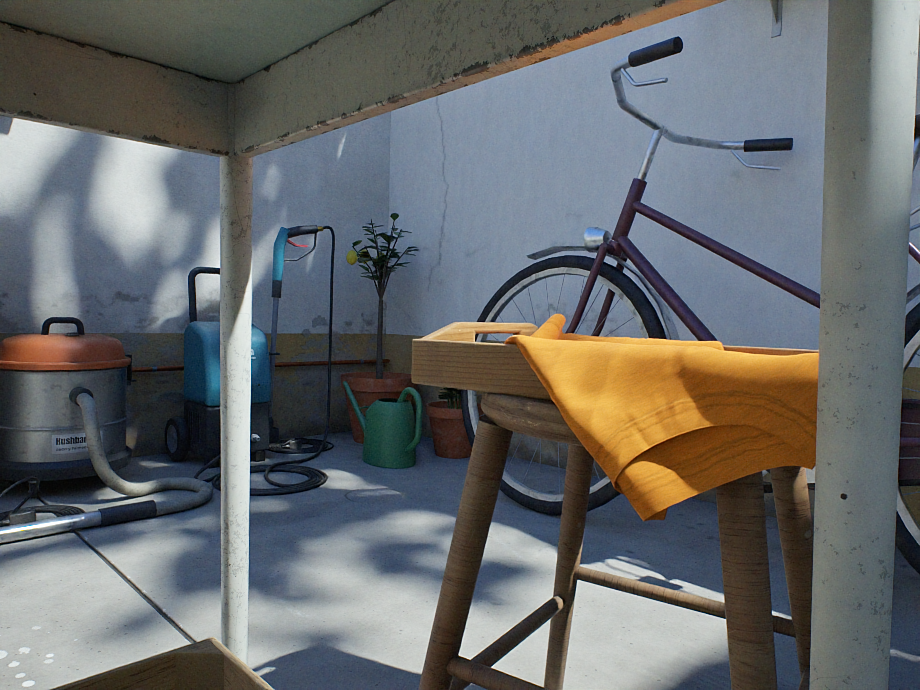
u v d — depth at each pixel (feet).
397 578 4.169
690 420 1.500
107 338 6.064
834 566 0.836
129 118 1.850
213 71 1.949
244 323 2.109
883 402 0.804
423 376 2.121
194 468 6.883
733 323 5.950
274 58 1.835
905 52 0.784
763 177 5.742
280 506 5.632
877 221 0.795
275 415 8.485
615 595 4.004
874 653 0.821
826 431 0.843
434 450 8.134
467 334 2.313
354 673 3.058
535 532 5.136
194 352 6.978
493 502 1.967
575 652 3.307
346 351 9.187
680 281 6.313
